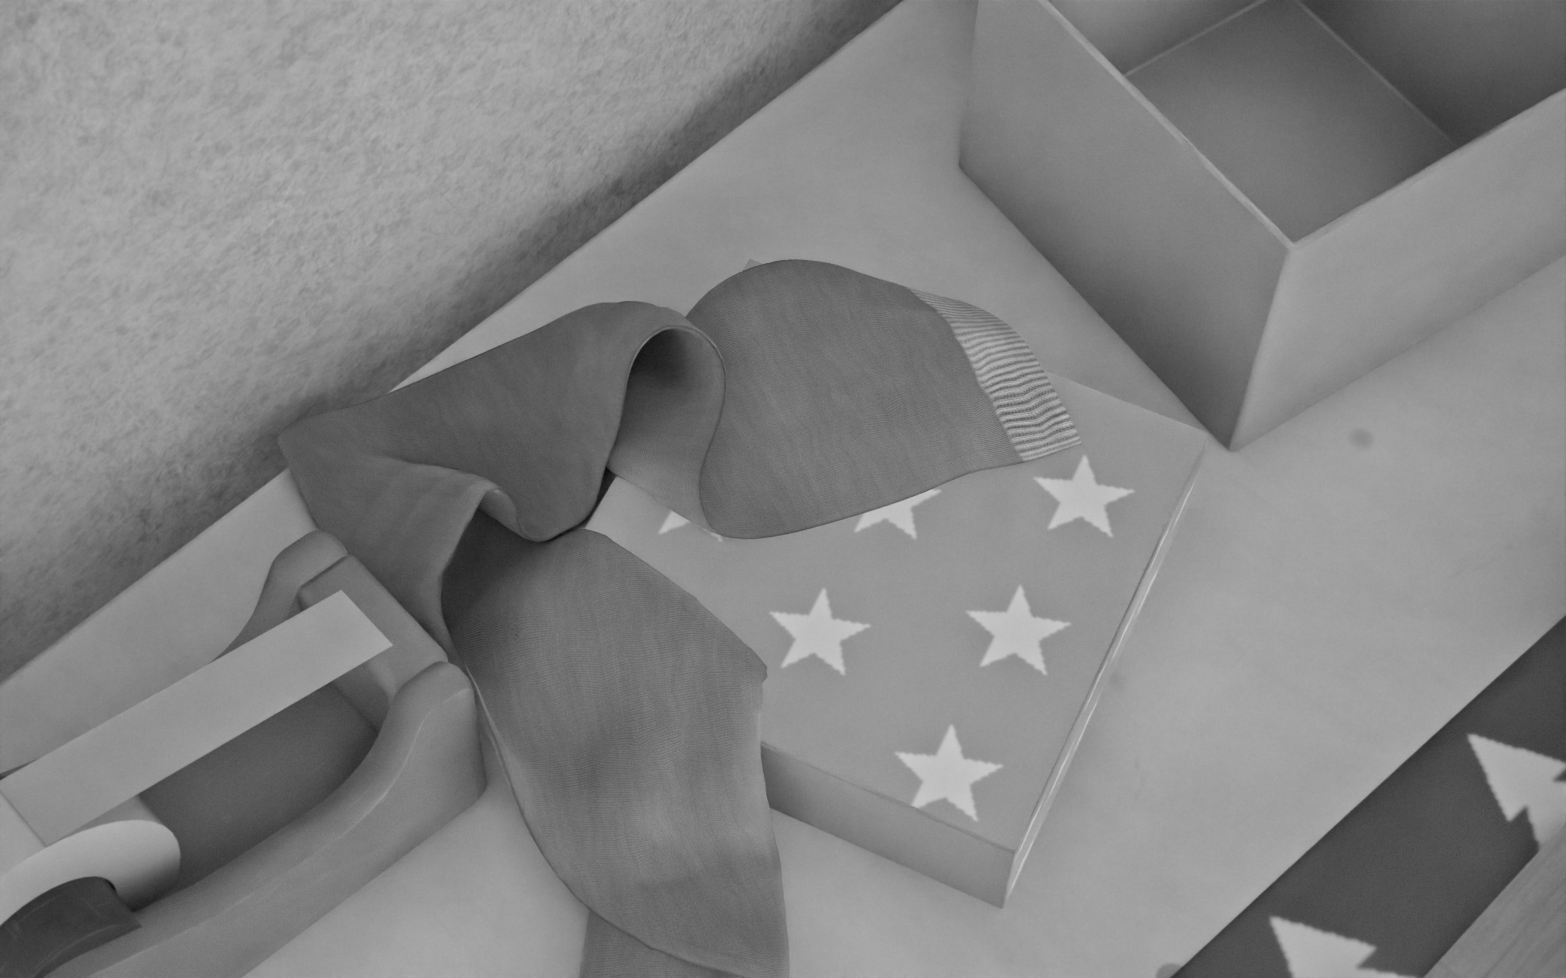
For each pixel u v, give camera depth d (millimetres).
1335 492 671
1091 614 613
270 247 643
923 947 600
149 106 578
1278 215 718
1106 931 603
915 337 653
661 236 714
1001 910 606
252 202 627
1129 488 632
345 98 628
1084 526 626
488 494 632
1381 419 684
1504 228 673
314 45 607
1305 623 650
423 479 628
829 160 730
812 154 731
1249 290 630
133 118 576
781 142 733
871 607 613
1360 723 635
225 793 595
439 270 707
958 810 584
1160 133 630
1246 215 615
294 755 600
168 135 589
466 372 685
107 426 639
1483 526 666
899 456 633
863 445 634
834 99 743
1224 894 609
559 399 662
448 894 606
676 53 730
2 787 540
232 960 580
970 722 596
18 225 570
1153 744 630
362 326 696
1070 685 602
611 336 658
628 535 622
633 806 599
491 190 702
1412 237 642
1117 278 682
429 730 573
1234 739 632
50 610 671
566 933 601
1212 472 674
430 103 656
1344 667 643
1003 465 632
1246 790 624
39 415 617
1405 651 646
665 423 626
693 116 758
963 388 645
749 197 722
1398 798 623
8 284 580
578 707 603
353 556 593
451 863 610
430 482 626
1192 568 658
